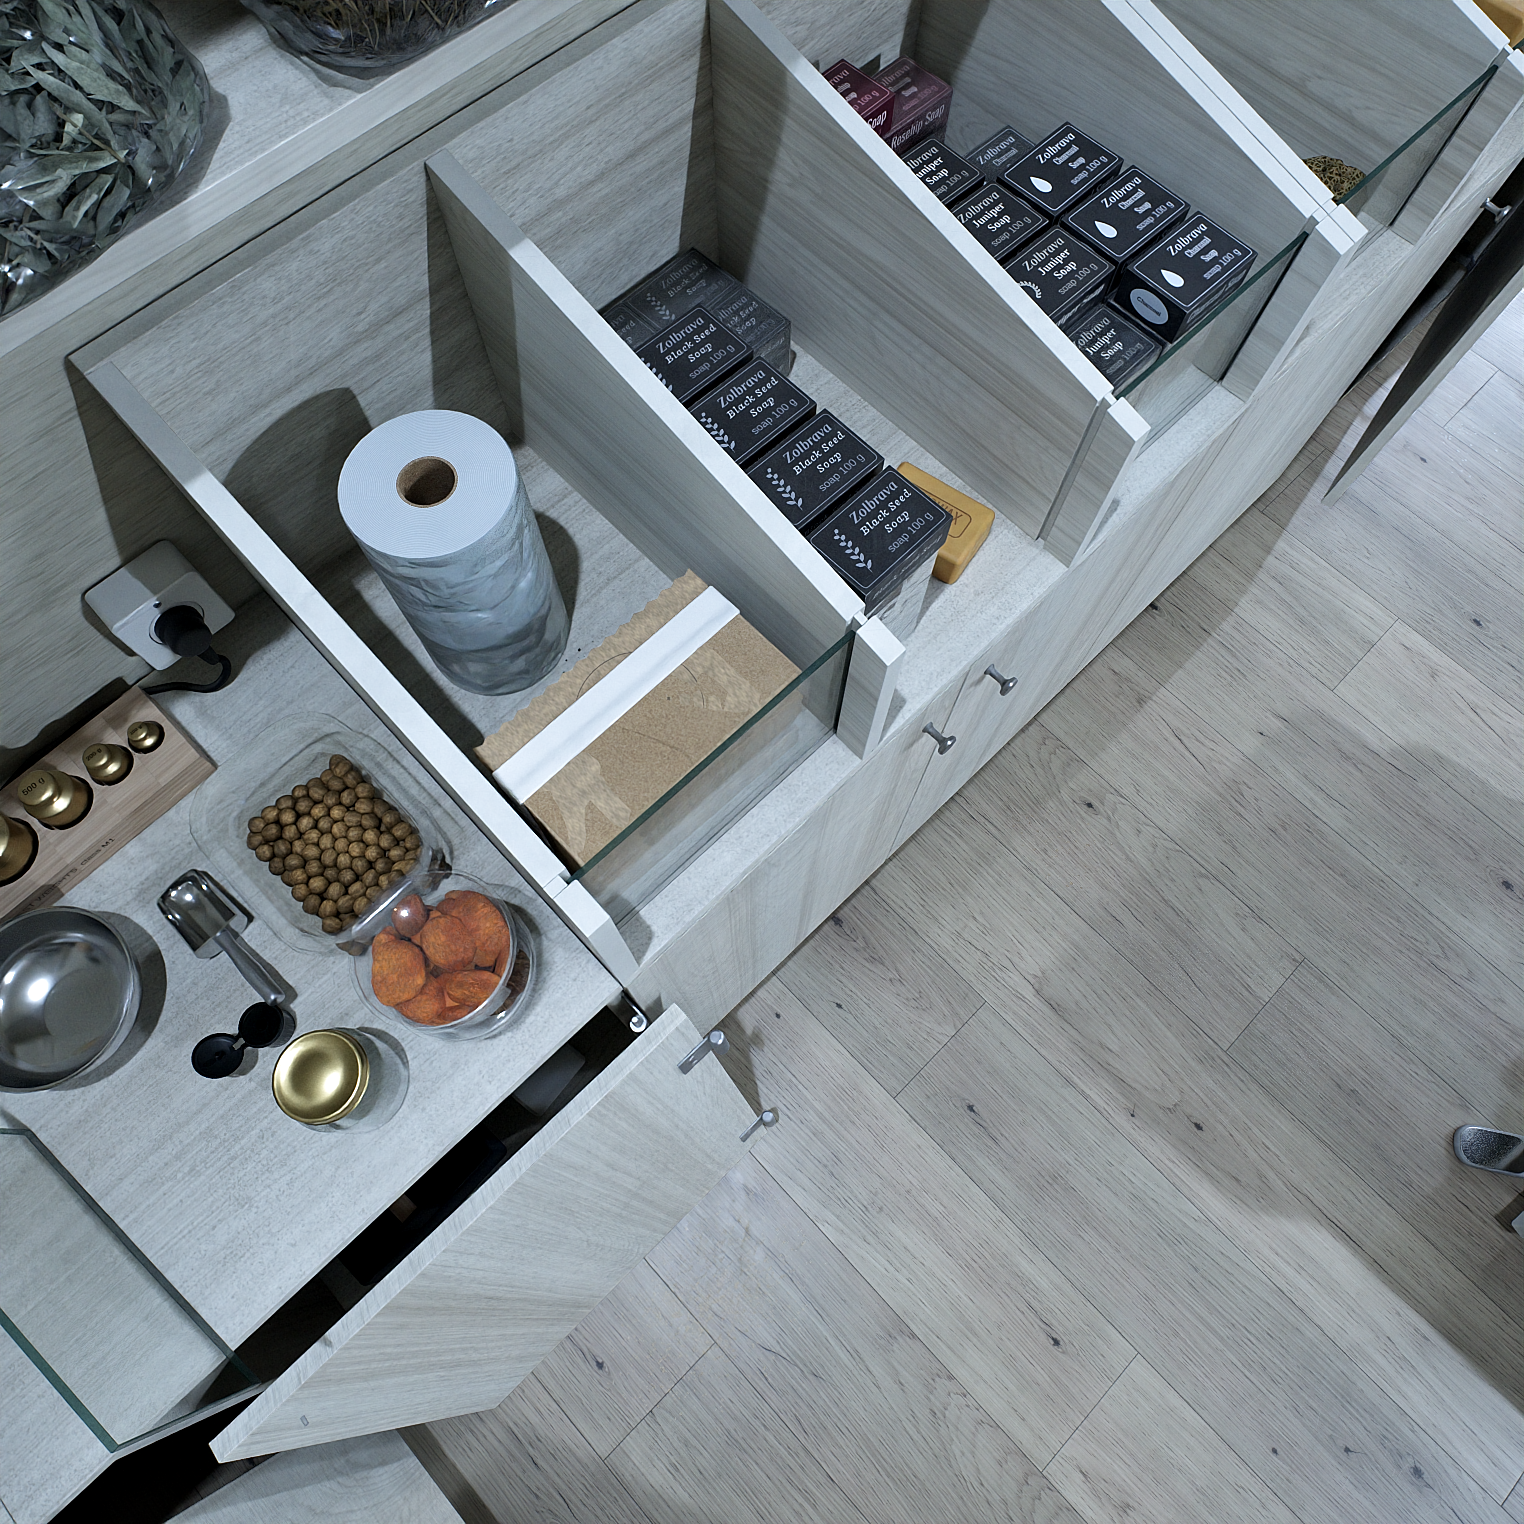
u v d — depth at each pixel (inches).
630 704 28.60
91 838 30.91
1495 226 67.19
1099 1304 54.55
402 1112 29.46
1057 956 60.87
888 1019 59.52
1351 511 71.73
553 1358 53.41
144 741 31.74
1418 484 72.57
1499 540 71.07
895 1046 59.01
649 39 29.73
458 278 30.88
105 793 31.40
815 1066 58.58
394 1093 29.63
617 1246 49.34
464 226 28.21
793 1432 52.38
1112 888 62.32
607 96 30.09
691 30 30.58
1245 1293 54.79
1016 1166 56.87
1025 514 35.55
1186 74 32.21
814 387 38.35
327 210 26.55
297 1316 45.12
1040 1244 55.52
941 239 29.78
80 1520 50.66
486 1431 52.24
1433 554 70.62
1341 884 62.55
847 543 28.14
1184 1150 57.24
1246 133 32.19
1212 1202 56.33
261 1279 27.93
